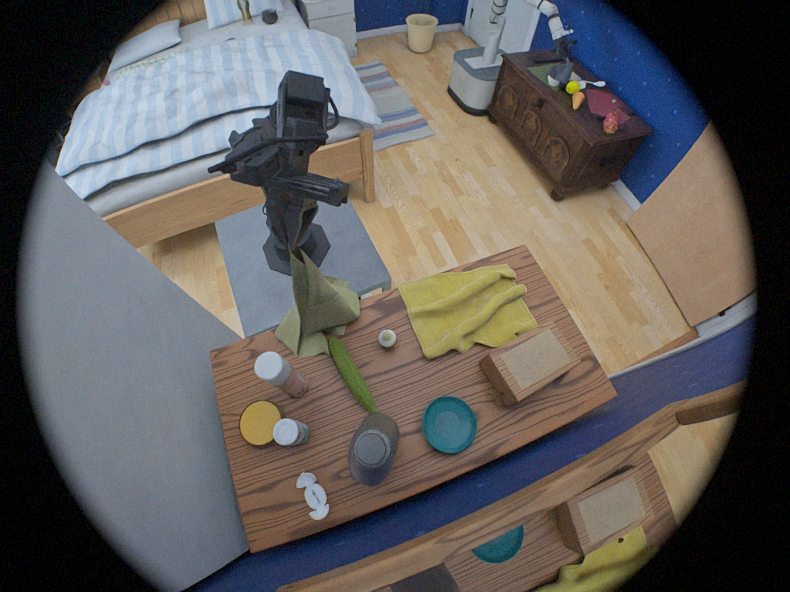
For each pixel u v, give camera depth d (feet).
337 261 3.318
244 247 3.396
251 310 3.084
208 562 1.615
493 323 2.475
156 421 1.713
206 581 1.612
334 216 3.568
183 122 4.675
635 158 6.143
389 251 6.118
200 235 6.301
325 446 2.114
